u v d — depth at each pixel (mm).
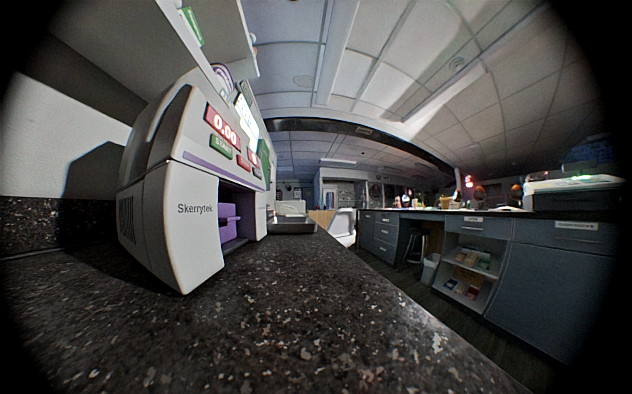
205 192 78
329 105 1148
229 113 148
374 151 2660
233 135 127
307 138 2356
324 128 1682
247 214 211
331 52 369
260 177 226
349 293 72
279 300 67
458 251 463
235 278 87
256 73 277
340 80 704
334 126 1598
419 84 391
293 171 4948
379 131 1512
